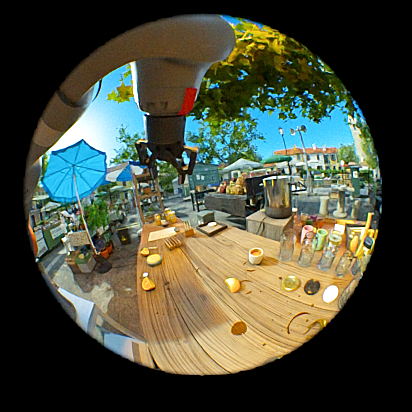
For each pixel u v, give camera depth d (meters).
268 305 0.170
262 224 0.650
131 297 0.795
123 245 2.244
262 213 0.783
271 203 0.634
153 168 0.245
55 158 0.521
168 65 0.058
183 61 0.051
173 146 0.188
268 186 0.636
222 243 0.603
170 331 0.129
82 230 1.331
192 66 0.066
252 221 0.727
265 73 0.548
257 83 0.725
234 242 0.587
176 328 0.143
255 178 2.175
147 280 0.317
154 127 0.137
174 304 0.239
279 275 0.268
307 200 2.972
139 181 2.101
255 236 0.591
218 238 0.670
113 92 0.663
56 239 1.233
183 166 0.244
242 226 2.563
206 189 4.778
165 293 0.287
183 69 0.069
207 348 0.072
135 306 0.669
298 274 0.225
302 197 3.471
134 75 0.065
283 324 0.079
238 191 2.313
